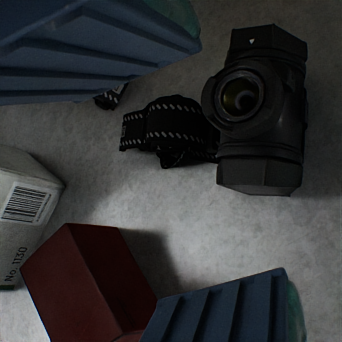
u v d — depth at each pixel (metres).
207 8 0.299
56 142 0.352
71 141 0.343
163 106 0.264
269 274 0.074
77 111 0.346
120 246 0.289
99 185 0.321
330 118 0.242
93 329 0.238
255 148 0.203
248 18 0.280
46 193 0.325
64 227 0.262
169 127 0.261
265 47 0.211
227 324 0.063
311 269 0.233
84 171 0.331
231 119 0.201
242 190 0.230
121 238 0.297
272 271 0.075
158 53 0.060
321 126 0.244
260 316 0.062
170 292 0.275
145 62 0.066
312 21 0.256
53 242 0.264
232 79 0.206
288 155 0.204
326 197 0.235
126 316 0.241
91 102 0.340
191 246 0.274
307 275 0.233
